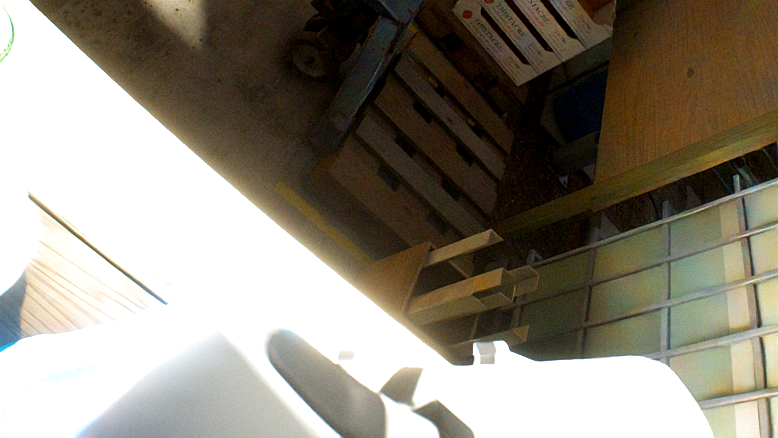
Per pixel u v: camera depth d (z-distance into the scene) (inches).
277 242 27.62
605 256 68.23
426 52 88.35
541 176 110.08
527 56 101.12
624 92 92.61
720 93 76.13
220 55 66.26
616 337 58.05
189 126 59.54
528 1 95.00
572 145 112.46
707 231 60.85
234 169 61.66
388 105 76.80
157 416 3.86
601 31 95.39
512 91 103.35
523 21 106.49
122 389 4.01
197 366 3.96
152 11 61.42
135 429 3.84
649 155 76.28
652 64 93.42
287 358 4.24
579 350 58.81
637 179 71.83
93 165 22.35
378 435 4.18
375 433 4.18
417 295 63.56
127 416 3.88
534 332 66.18
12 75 21.10
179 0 64.76
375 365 28.82
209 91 63.18
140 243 22.58
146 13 60.74
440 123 84.82
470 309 53.79
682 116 77.89
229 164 61.44
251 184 62.53
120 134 23.77
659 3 108.51
